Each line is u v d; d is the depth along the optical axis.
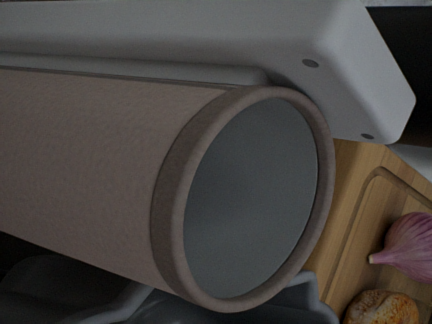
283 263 0.173
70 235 0.153
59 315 0.182
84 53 0.191
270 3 0.147
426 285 0.569
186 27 0.158
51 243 0.165
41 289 0.210
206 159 0.202
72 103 0.158
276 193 0.186
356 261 0.432
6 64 0.215
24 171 0.157
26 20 0.203
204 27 0.154
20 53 0.214
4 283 0.229
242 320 0.327
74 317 0.168
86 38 0.180
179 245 0.128
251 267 0.173
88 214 0.143
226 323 0.334
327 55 0.135
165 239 0.128
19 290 0.216
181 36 0.157
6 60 0.216
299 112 0.162
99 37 0.177
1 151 0.163
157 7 0.169
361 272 0.443
